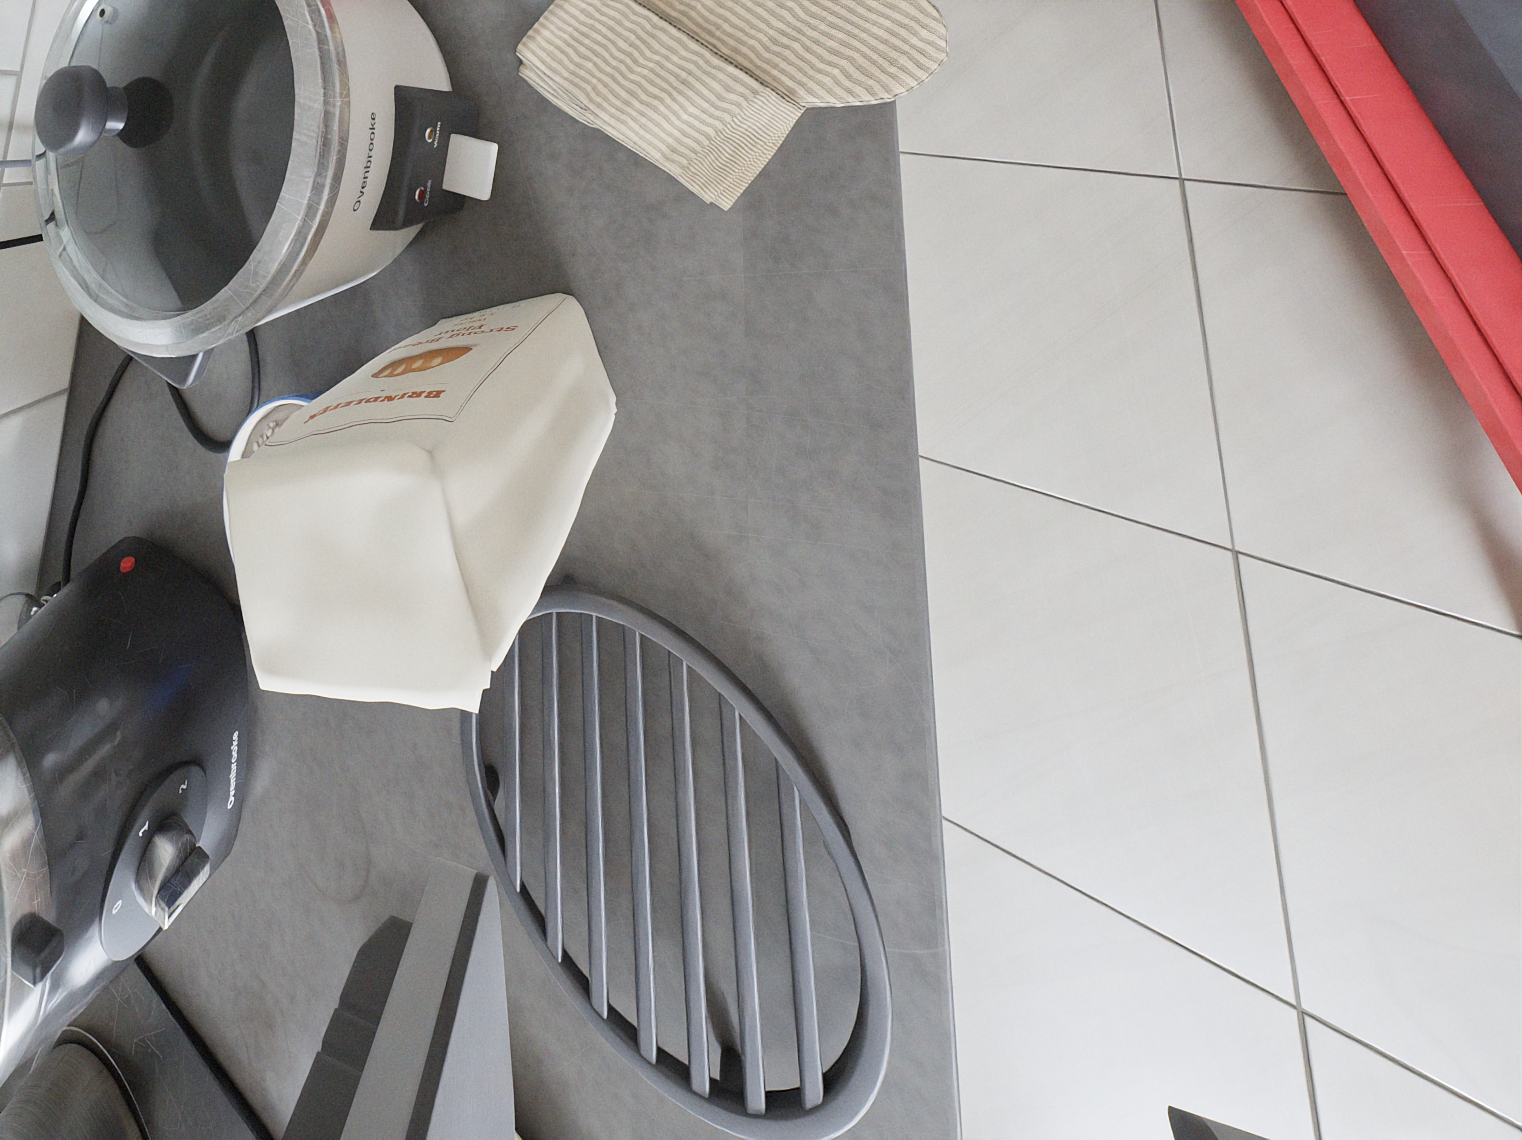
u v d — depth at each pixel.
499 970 0.067
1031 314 0.839
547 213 0.363
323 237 0.268
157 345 0.291
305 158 0.259
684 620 0.292
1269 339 0.732
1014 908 0.752
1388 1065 0.612
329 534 0.190
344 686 0.180
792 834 0.247
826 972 0.246
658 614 0.289
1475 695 0.624
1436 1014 0.605
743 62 0.315
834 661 0.262
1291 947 0.652
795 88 0.301
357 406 0.234
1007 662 0.792
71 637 0.381
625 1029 0.265
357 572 0.183
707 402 0.303
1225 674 0.704
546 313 0.307
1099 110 0.842
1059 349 0.820
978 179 0.893
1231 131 0.778
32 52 0.536
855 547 0.265
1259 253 0.748
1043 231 0.848
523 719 0.320
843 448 0.273
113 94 0.294
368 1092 0.051
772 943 0.256
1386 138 0.633
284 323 0.449
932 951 0.233
